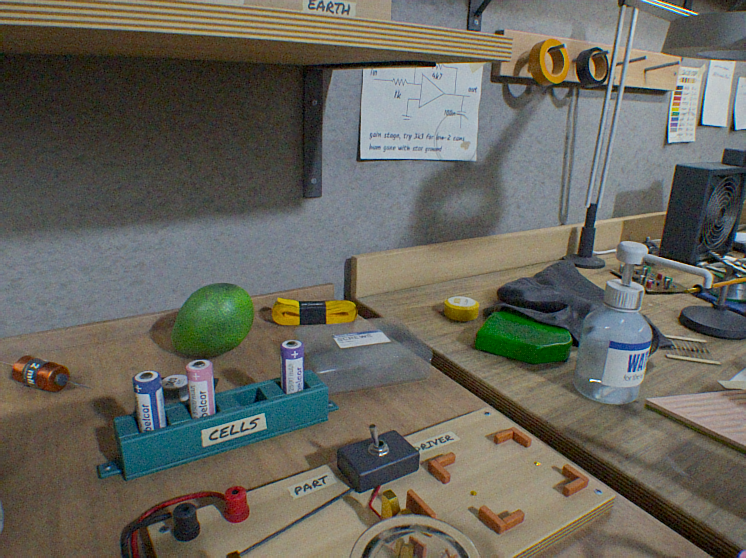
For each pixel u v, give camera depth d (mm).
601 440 426
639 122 964
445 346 579
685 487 374
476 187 795
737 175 902
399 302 696
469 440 402
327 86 626
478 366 539
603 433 436
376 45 336
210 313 486
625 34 877
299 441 413
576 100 858
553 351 543
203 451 386
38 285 522
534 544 309
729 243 946
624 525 339
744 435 424
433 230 775
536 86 802
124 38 300
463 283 775
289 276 672
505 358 558
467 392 491
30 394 455
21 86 468
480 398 518
